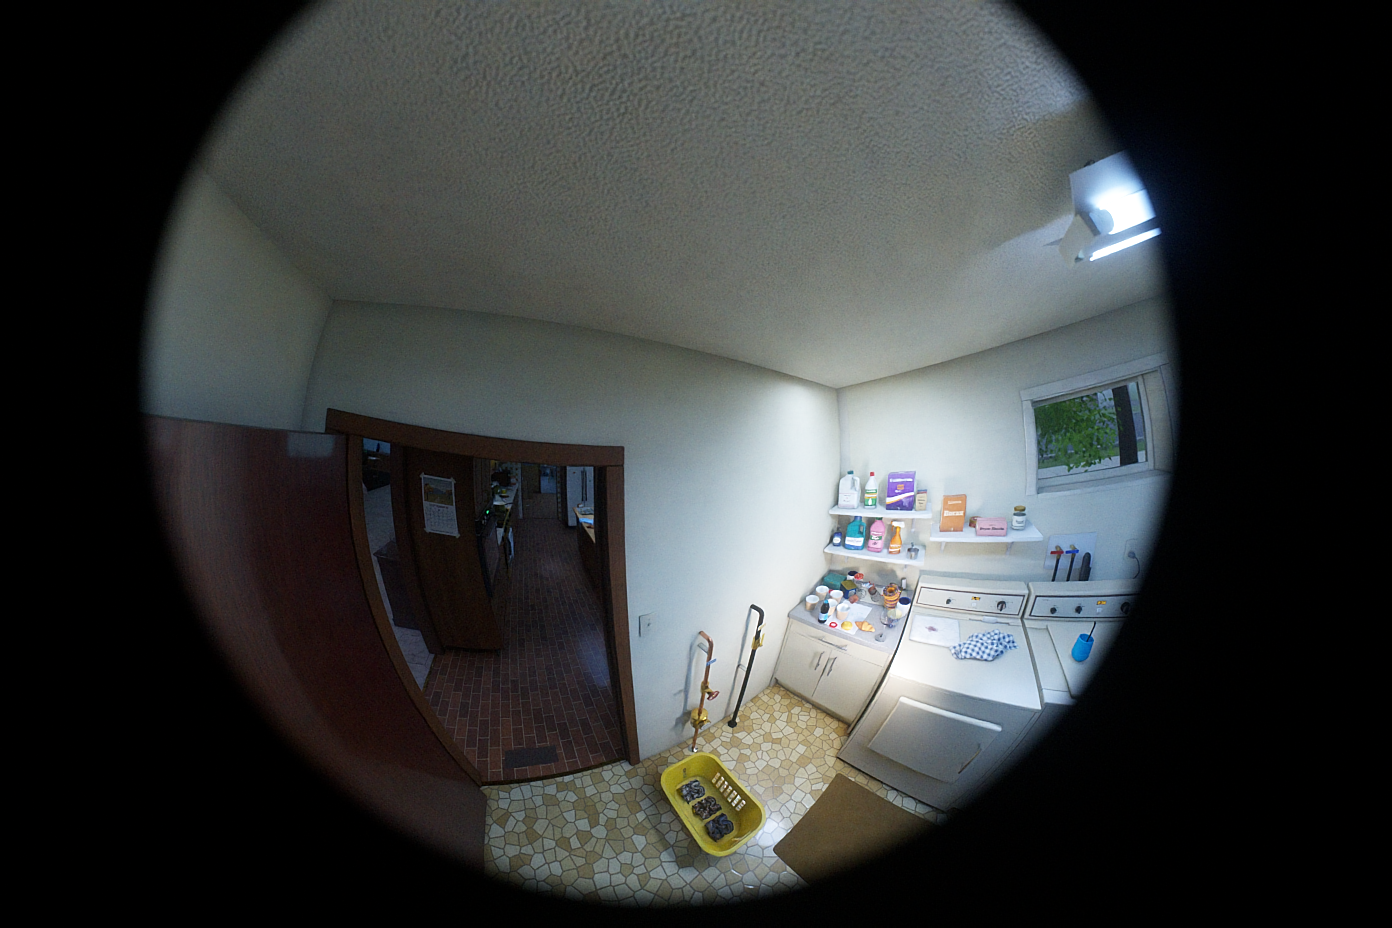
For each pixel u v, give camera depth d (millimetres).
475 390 525
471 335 539
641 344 799
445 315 501
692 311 631
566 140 178
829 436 1361
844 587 900
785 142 168
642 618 574
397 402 392
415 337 443
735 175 236
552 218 308
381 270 275
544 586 2203
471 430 501
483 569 1133
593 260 427
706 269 457
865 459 1247
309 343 193
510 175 208
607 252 407
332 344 265
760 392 1044
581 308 607
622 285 516
